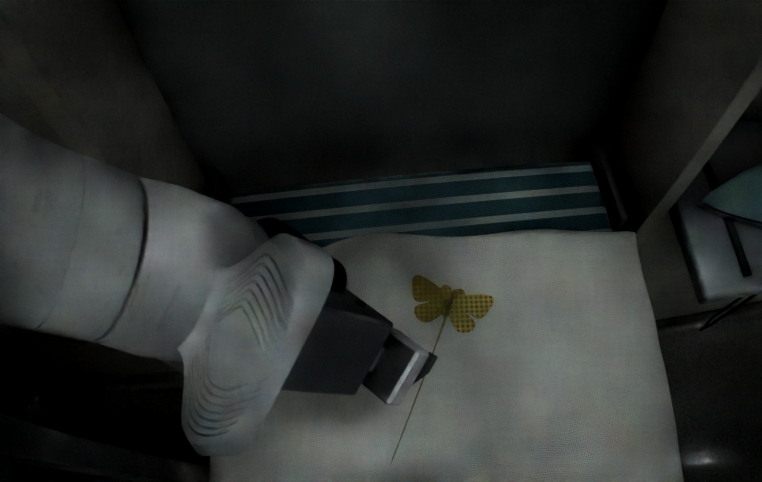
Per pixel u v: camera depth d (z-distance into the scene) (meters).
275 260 0.178
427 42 0.376
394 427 0.373
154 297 0.183
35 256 0.147
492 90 0.430
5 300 0.147
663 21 0.353
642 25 0.364
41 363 1.083
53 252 0.151
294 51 0.371
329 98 0.422
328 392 0.246
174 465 0.823
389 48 0.378
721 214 0.430
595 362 0.388
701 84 0.321
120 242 0.170
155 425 1.221
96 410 1.235
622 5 0.346
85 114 0.267
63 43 0.238
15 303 0.149
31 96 0.232
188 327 0.197
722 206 0.423
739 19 0.263
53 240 0.151
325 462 0.363
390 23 0.356
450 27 0.364
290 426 0.375
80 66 0.259
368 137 0.474
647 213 0.433
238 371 0.178
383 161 0.510
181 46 0.350
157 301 0.184
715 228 0.435
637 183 0.445
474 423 0.372
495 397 0.380
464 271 0.423
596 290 0.412
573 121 0.475
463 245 0.433
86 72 0.267
